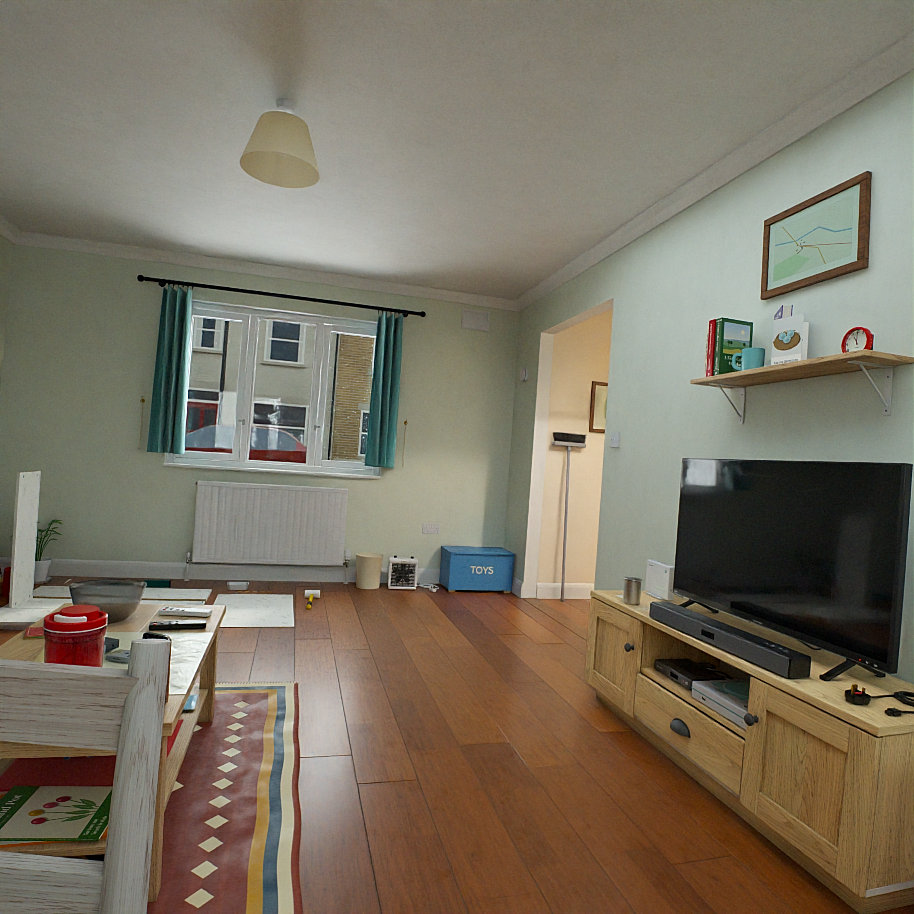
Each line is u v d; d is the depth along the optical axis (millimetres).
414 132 2497
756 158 2386
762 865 1528
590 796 1827
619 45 1883
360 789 1780
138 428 4290
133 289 4269
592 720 2396
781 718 1592
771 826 1580
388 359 4654
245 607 3707
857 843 1333
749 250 2428
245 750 1948
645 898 1386
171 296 4238
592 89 2121
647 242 3188
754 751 1664
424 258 4097
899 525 1533
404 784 1826
